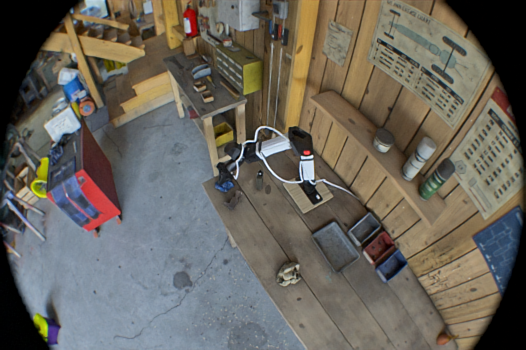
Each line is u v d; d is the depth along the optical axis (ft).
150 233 6.856
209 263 6.488
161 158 8.402
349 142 3.974
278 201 4.384
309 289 3.557
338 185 4.610
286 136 3.309
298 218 4.216
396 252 3.625
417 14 1.606
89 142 5.773
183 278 6.205
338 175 4.728
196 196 7.609
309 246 3.946
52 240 6.309
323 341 3.089
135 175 7.977
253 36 4.793
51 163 4.569
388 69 2.488
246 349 5.240
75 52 6.874
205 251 6.670
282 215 4.239
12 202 4.684
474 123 1.711
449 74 1.722
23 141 5.934
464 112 1.778
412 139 2.727
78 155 4.912
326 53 3.304
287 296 3.495
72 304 5.234
